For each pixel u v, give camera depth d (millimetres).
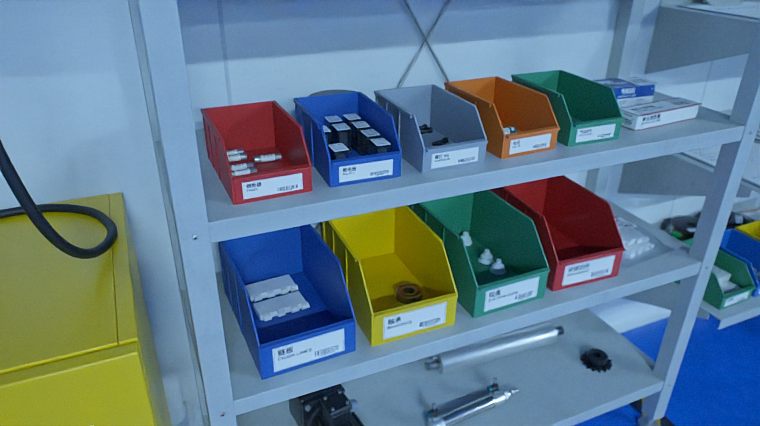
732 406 1419
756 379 1503
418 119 946
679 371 1525
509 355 1322
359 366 863
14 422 580
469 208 1174
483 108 863
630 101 1083
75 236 810
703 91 1421
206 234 666
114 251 776
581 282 1051
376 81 1047
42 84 831
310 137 804
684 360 1564
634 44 1216
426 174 795
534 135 857
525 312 978
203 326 717
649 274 1087
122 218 859
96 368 591
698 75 1390
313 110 870
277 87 976
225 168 707
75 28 819
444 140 885
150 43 556
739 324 1705
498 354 1299
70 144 881
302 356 843
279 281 1024
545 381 1264
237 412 803
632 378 1276
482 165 826
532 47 1156
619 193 1456
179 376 1144
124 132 906
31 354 595
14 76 813
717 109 1473
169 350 1109
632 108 985
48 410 589
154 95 578
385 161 767
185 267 673
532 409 1192
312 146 799
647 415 1333
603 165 895
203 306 705
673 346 1227
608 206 1071
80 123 874
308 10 942
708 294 1288
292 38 951
